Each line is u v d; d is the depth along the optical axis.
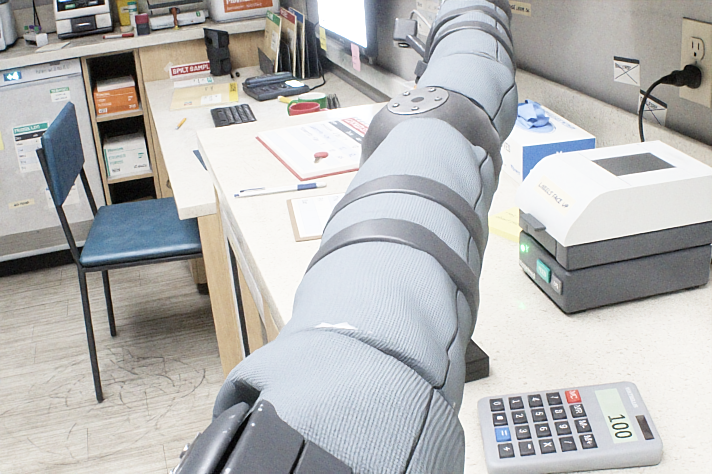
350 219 0.351
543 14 1.431
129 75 3.303
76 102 3.049
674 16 1.079
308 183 1.285
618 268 0.849
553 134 1.252
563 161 0.901
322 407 0.242
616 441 0.634
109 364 2.590
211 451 0.220
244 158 1.462
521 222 0.936
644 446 0.623
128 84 3.163
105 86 3.138
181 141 2.244
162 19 3.132
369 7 2.111
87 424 2.284
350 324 0.286
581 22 1.316
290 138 1.515
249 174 1.376
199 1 3.162
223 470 0.213
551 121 1.319
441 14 0.624
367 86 2.575
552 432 0.658
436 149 0.398
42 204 3.152
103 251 2.216
